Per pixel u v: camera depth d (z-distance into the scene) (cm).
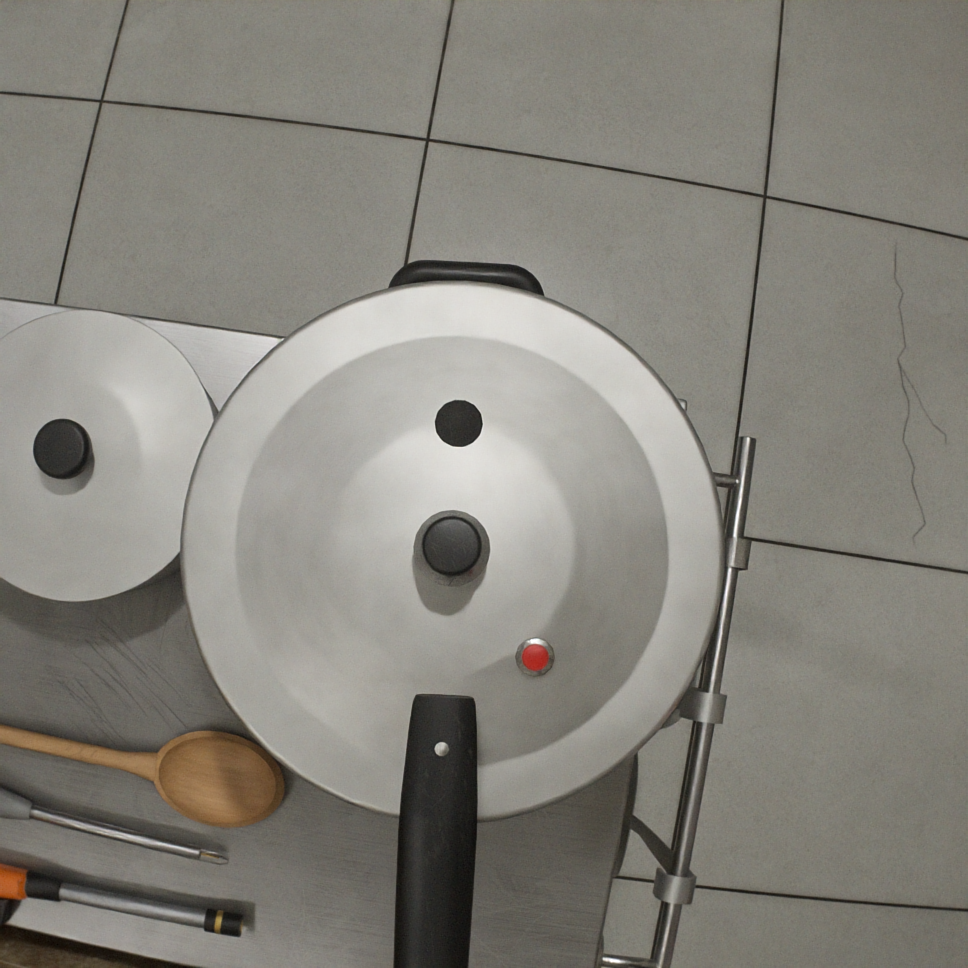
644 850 171.1
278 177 178.4
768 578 174.3
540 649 62.1
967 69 180.7
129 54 179.9
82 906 84.1
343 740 63.3
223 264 177.3
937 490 175.4
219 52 180.0
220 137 178.9
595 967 84.2
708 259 177.8
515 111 179.4
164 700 85.4
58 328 79.1
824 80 180.3
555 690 63.1
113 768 85.0
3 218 177.8
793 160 179.2
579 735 63.4
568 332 65.0
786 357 176.8
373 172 178.5
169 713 85.3
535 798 63.1
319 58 180.0
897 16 181.3
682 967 169.7
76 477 77.8
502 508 62.9
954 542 174.8
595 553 63.3
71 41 180.1
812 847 171.2
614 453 64.2
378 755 63.2
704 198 178.6
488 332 65.0
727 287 177.5
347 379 64.6
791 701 172.9
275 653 63.5
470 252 177.7
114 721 85.3
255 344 87.4
